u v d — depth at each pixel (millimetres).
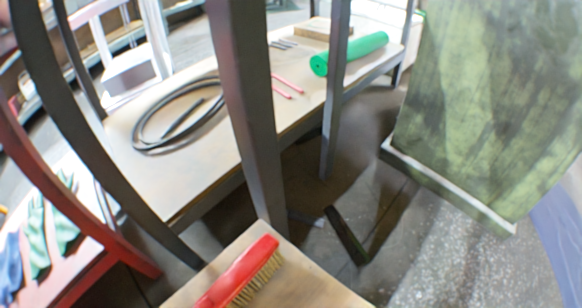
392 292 489
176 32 1820
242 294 319
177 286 492
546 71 262
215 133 530
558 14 168
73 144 187
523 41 273
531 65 286
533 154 374
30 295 203
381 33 816
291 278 362
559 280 378
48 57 117
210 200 453
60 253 297
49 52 115
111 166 247
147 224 343
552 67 245
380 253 559
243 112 231
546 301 356
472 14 328
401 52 891
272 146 295
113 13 1497
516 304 393
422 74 506
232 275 306
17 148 137
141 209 320
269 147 291
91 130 203
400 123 642
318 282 357
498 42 321
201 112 585
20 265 228
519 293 413
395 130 669
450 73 450
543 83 281
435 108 533
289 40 899
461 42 386
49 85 132
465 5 326
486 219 556
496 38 319
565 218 531
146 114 584
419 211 633
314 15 1114
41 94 127
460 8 339
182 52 1430
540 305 357
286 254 390
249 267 316
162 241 391
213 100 619
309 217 629
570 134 266
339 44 399
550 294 365
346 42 413
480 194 556
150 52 861
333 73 446
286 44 847
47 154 808
